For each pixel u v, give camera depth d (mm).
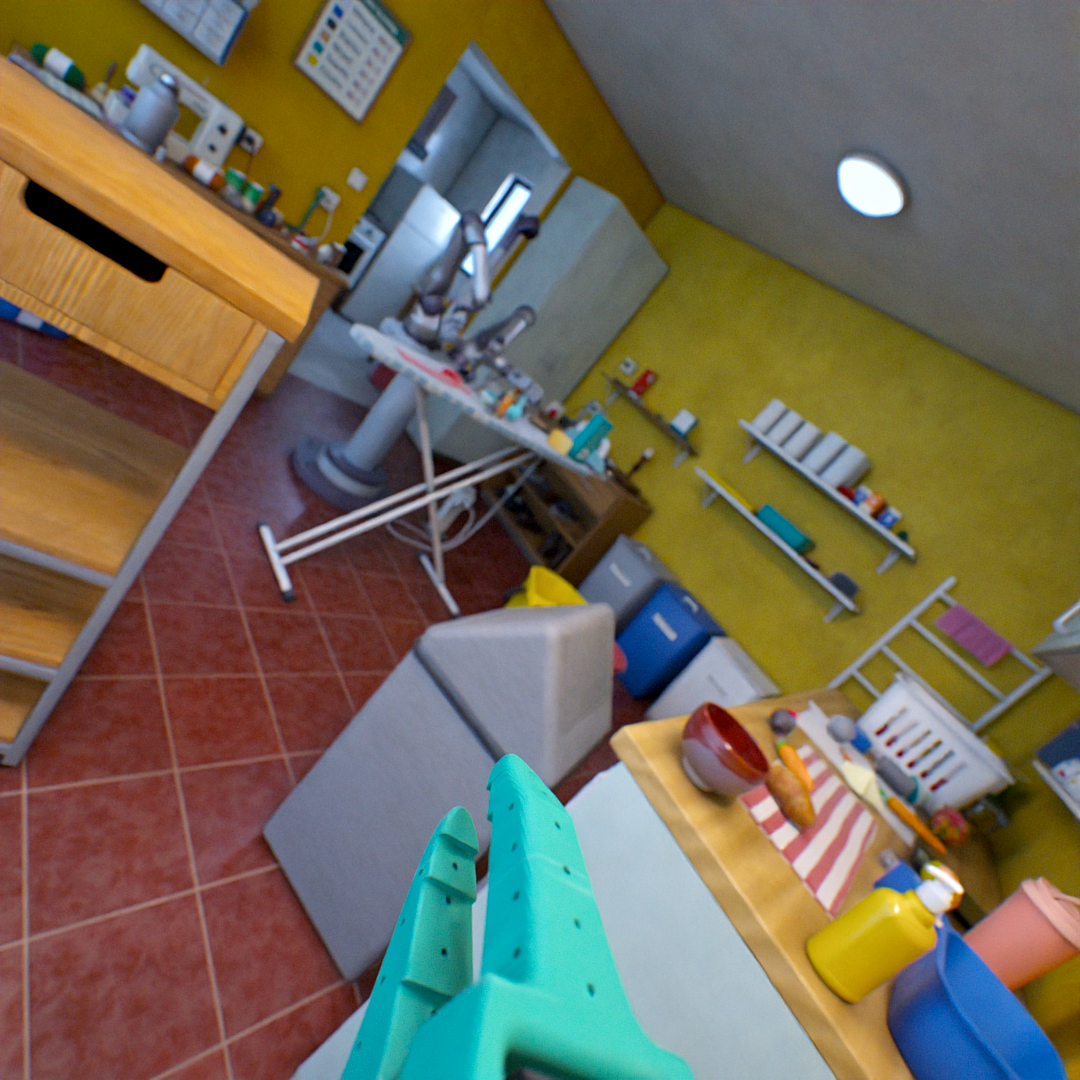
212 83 2443
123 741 1208
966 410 2800
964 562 2671
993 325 2451
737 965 626
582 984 85
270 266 1016
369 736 1128
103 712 1226
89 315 752
